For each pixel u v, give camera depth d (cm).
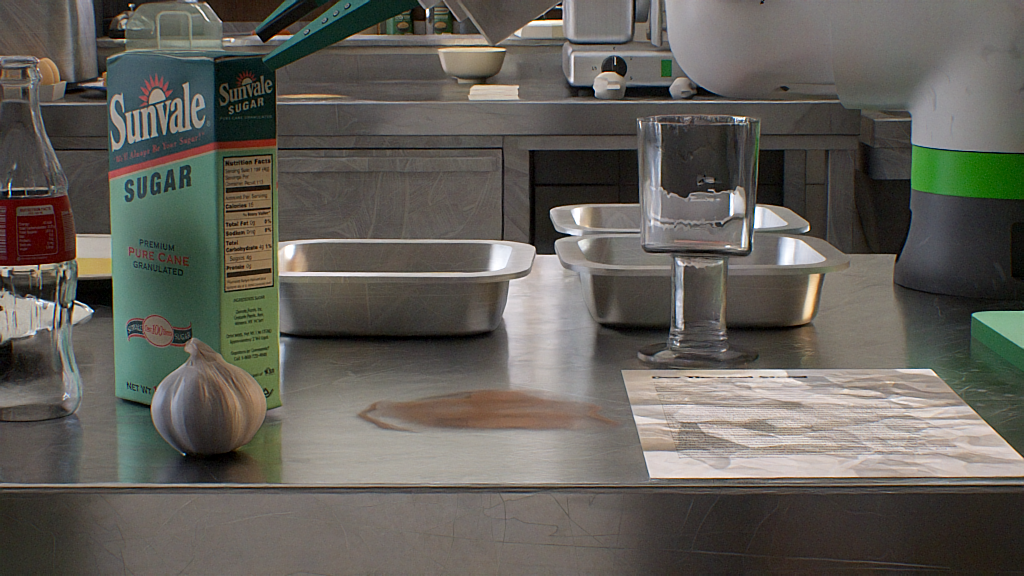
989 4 133.2
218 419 90.1
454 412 100.7
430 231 310.0
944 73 135.7
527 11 91.3
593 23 334.2
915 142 139.9
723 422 98.5
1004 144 134.1
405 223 309.8
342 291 120.4
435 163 305.2
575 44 337.5
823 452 92.3
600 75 307.7
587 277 125.1
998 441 94.3
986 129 134.4
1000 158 134.4
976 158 135.1
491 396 104.5
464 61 347.5
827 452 92.3
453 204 309.4
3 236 96.8
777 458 91.2
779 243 135.4
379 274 119.3
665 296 123.0
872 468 89.3
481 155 308.2
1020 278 135.7
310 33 94.6
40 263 97.4
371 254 133.3
